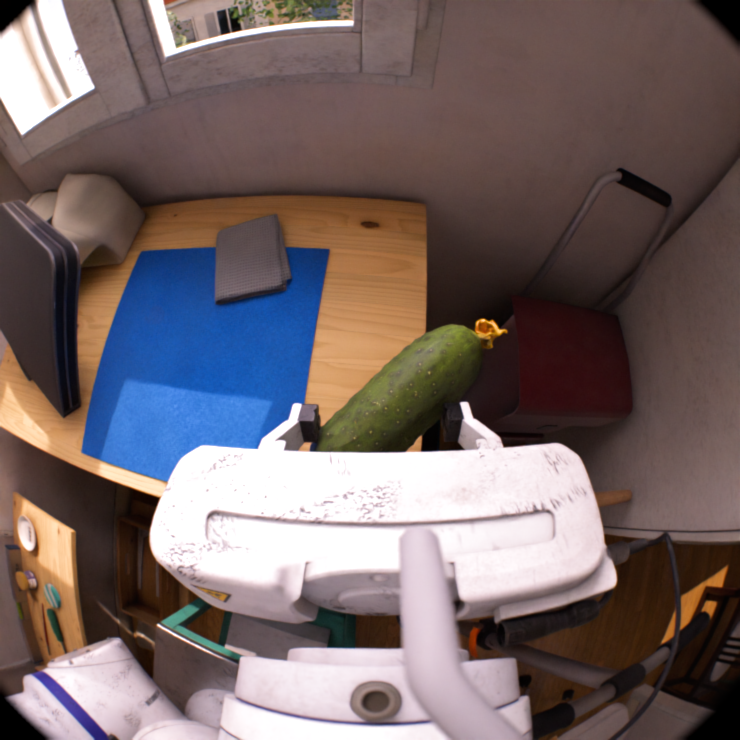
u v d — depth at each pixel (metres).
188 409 0.403
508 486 0.127
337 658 0.066
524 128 0.371
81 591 0.606
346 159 0.484
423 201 0.562
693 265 0.387
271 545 0.112
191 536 0.107
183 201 0.571
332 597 0.107
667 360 0.477
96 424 0.388
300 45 0.254
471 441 0.175
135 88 0.257
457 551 0.107
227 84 0.328
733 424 0.282
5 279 0.292
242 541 0.112
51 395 0.344
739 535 0.201
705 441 0.346
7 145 0.233
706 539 0.276
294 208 0.520
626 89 0.235
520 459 0.139
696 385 0.388
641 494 0.495
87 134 0.343
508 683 0.053
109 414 0.394
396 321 0.452
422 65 0.303
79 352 0.427
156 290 0.463
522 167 0.444
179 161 0.467
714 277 0.333
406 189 0.538
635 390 0.577
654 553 0.936
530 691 0.752
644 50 0.156
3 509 0.386
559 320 0.587
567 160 0.403
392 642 0.878
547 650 0.828
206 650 0.371
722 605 0.688
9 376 0.405
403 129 0.416
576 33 0.189
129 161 0.441
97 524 0.789
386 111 0.387
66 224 0.367
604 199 0.452
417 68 0.309
